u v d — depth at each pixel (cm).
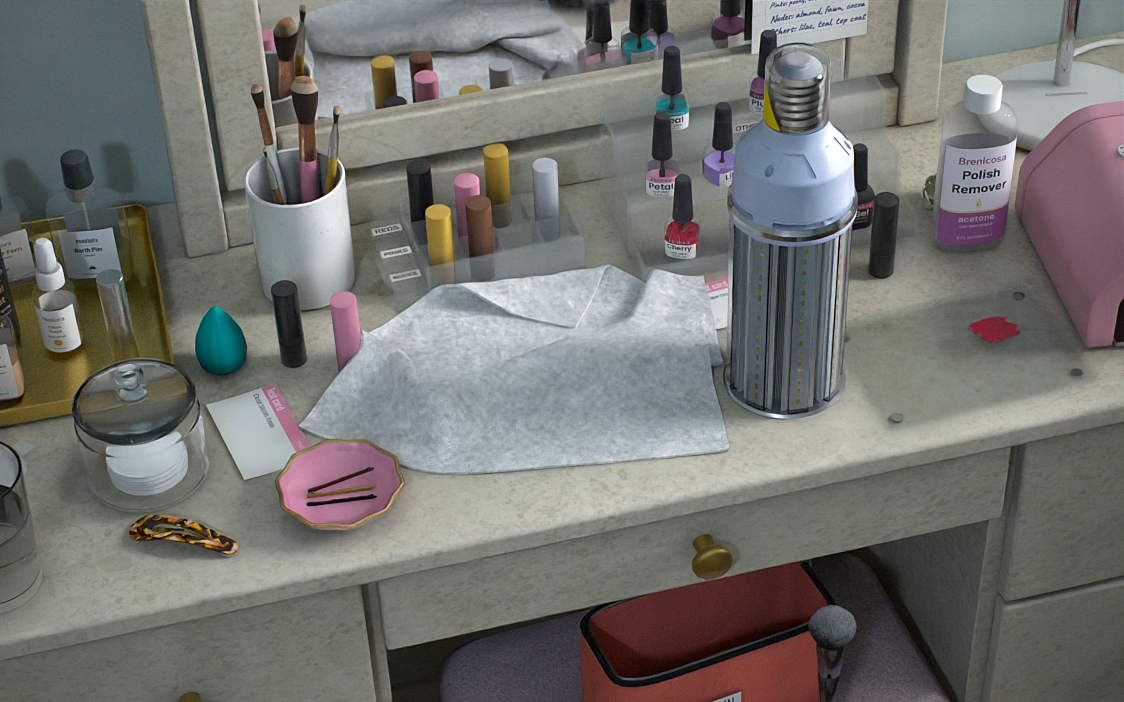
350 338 167.5
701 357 169.1
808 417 165.3
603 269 177.6
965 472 167.8
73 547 157.8
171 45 168.9
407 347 172.4
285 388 169.8
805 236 154.1
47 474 163.6
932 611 192.9
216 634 158.4
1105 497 173.8
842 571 196.1
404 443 164.4
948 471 167.2
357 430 165.6
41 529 159.3
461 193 176.0
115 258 176.9
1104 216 169.0
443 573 160.3
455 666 189.8
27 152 183.2
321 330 174.8
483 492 160.6
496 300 174.9
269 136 172.8
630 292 176.6
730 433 164.3
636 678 172.6
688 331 171.4
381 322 175.3
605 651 182.4
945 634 190.7
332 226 172.3
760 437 163.9
